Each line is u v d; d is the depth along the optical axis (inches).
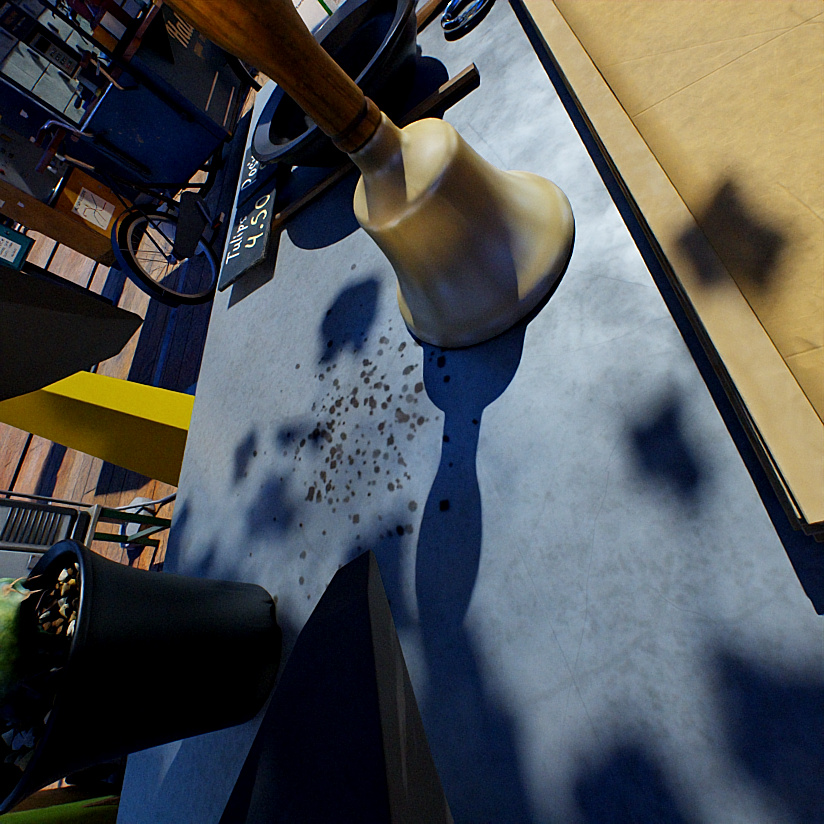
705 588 4.05
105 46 91.98
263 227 12.35
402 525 6.41
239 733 6.90
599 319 5.66
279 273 11.76
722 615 3.90
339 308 9.40
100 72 96.93
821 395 3.45
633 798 3.83
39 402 46.75
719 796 3.51
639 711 4.02
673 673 3.97
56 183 162.05
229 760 6.83
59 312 2.35
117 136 107.17
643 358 5.14
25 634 5.15
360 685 2.34
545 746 4.37
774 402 3.64
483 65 9.39
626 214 5.95
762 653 3.66
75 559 6.12
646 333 5.22
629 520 4.64
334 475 7.66
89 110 101.54
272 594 7.56
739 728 3.58
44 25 172.20
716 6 5.34
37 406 46.88
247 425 10.01
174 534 10.31
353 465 7.47
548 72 8.00
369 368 8.10
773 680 3.56
